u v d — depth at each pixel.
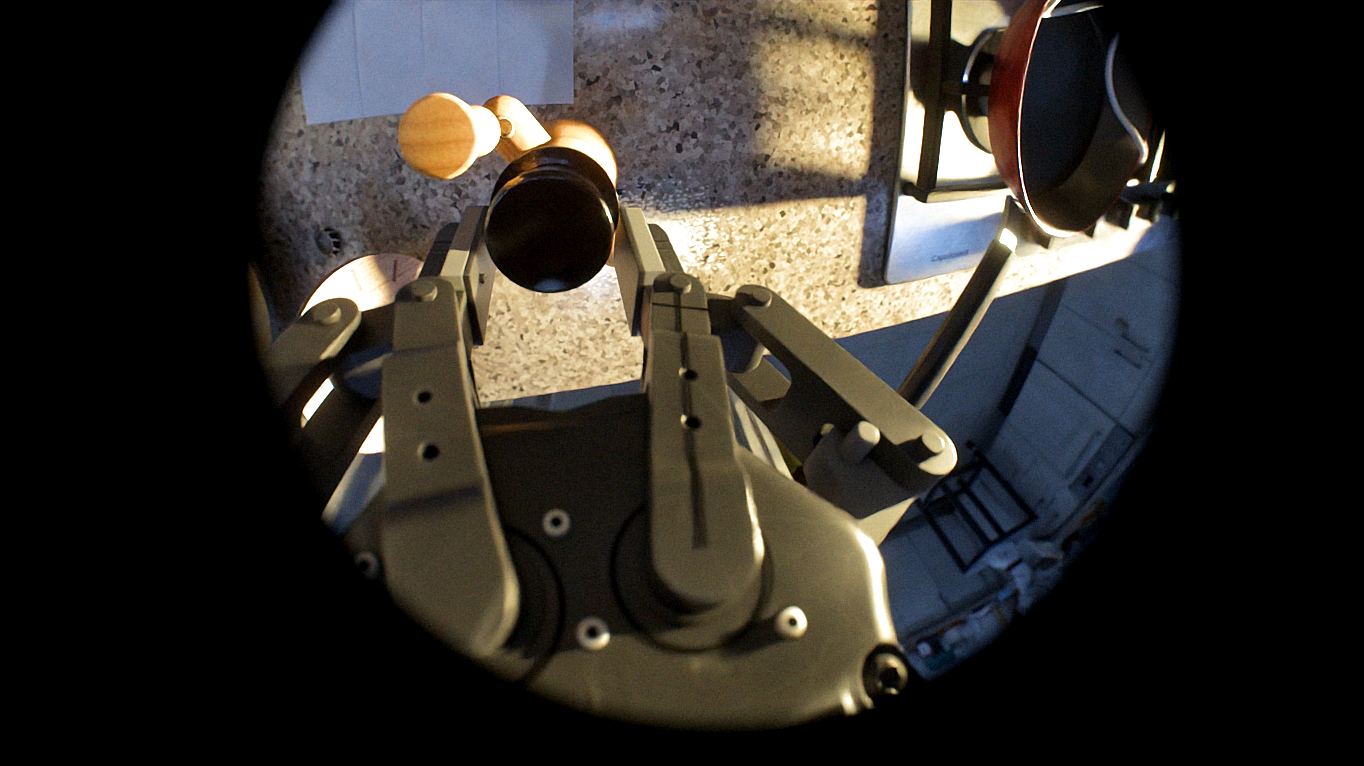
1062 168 0.258
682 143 0.239
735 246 0.280
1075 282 1.679
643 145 0.234
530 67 0.198
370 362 0.059
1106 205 0.242
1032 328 2.028
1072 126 0.242
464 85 0.192
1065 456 1.742
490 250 0.083
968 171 0.294
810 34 0.226
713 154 0.247
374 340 0.060
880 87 0.252
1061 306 1.780
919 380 0.224
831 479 0.064
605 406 0.060
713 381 0.060
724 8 0.208
